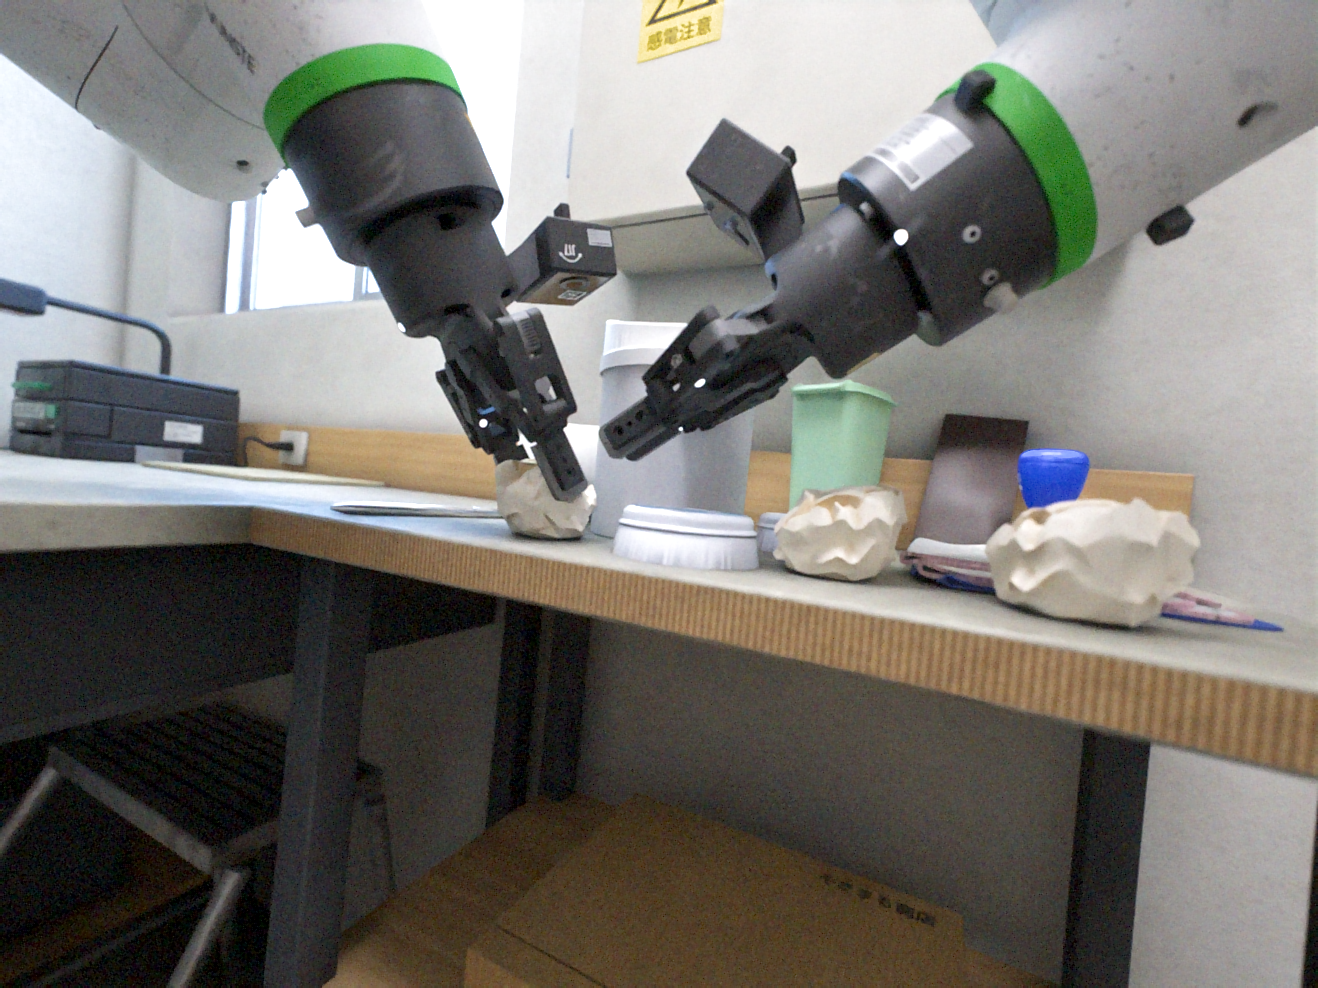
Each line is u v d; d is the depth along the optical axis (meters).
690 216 0.569
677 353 0.277
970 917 0.555
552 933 0.414
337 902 0.429
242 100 0.318
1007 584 0.251
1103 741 0.455
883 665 0.213
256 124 0.334
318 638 0.403
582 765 0.757
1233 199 0.484
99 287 1.320
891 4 0.473
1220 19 0.205
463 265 0.305
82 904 0.853
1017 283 0.256
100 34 0.306
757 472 0.629
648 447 0.351
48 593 0.360
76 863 0.838
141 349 1.319
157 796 0.593
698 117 0.548
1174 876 0.490
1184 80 0.211
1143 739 0.180
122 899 0.870
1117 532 0.210
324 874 0.417
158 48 0.300
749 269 0.670
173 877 0.920
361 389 0.977
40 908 0.811
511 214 0.836
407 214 0.298
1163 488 0.475
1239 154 0.229
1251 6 0.203
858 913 0.465
